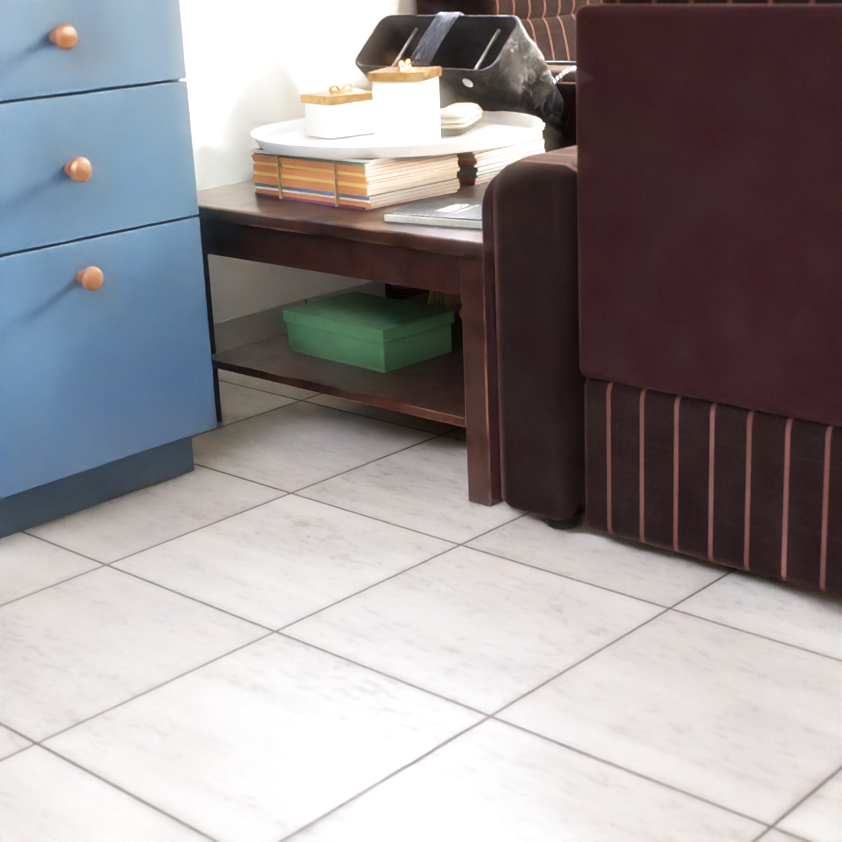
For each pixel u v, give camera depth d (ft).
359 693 5.678
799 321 5.770
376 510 7.458
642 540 6.602
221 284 10.160
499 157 8.623
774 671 5.710
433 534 7.134
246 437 8.623
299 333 8.681
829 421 5.799
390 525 7.263
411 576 6.682
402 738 5.350
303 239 7.912
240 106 10.017
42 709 5.660
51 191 6.907
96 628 6.308
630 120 6.055
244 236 8.222
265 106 10.174
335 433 8.627
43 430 7.099
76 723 5.548
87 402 7.255
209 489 7.838
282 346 8.873
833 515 5.921
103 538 7.254
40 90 6.775
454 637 6.092
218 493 7.776
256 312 10.412
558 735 5.326
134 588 6.681
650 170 6.051
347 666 5.890
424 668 5.848
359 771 5.152
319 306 8.750
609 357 6.422
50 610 6.496
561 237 6.501
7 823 4.935
